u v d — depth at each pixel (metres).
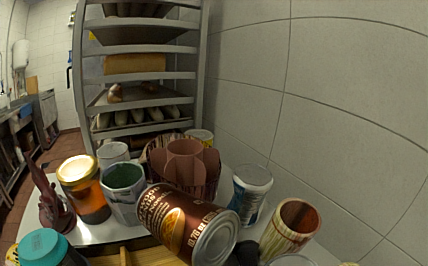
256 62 0.424
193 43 0.746
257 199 0.225
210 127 0.722
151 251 0.188
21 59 1.027
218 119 0.654
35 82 1.308
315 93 0.291
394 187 0.140
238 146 0.565
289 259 0.110
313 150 0.316
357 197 0.216
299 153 0.352
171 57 1.080
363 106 0.199
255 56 0.422
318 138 0.301
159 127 0.565
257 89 0.444
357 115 0.214
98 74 0.893
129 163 0.267
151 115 0.615
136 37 0.574
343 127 0.245
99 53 0.359
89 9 0.639
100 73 0.899
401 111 0.127
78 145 2.054
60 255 0.076
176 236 0.122
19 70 1.082
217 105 0.645
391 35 0.103
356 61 0.190
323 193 0.295
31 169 0.154
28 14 0.872
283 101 0.372
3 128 0.737
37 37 1.291
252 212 0.239
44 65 1.645
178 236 0.121
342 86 0.231
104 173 0.230
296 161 0.362
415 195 0.091
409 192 0.106
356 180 0.222
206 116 0.740
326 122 0.279
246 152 0.531
